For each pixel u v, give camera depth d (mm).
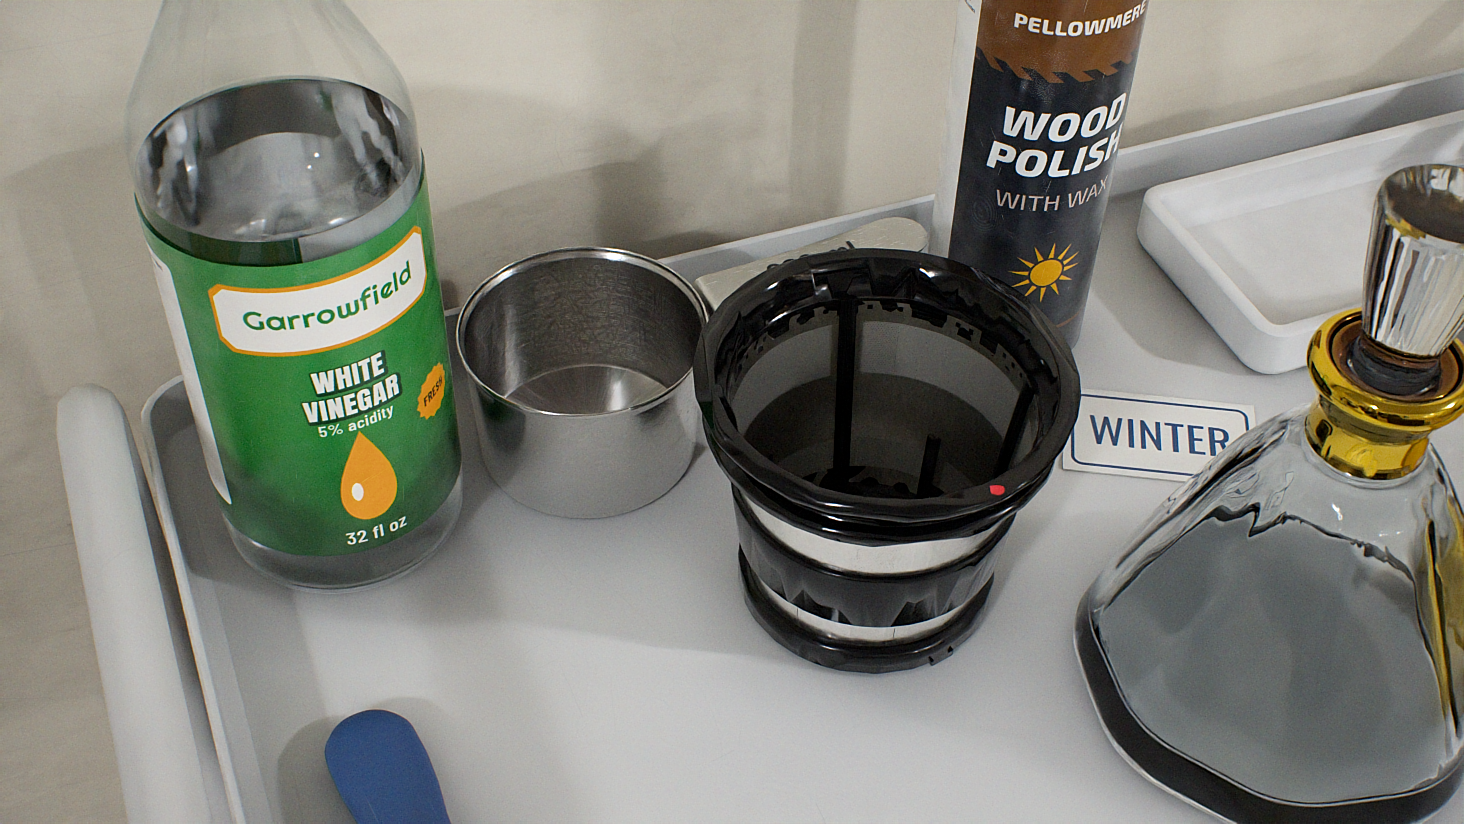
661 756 518
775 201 659
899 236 608
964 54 559
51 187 543
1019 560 574
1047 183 571
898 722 528
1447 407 439
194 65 534
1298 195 701
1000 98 554
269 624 549
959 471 568
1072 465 603
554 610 555
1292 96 729
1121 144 709
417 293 498
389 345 496
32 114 525
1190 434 615
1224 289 637
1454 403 440
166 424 590
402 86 566
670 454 577
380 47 554
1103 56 541
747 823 503
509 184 608
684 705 531
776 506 484
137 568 456
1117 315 659
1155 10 668
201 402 510
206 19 525
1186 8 673
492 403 556
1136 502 593
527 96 587
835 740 523
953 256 607
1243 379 636
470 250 621
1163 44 681
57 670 681
